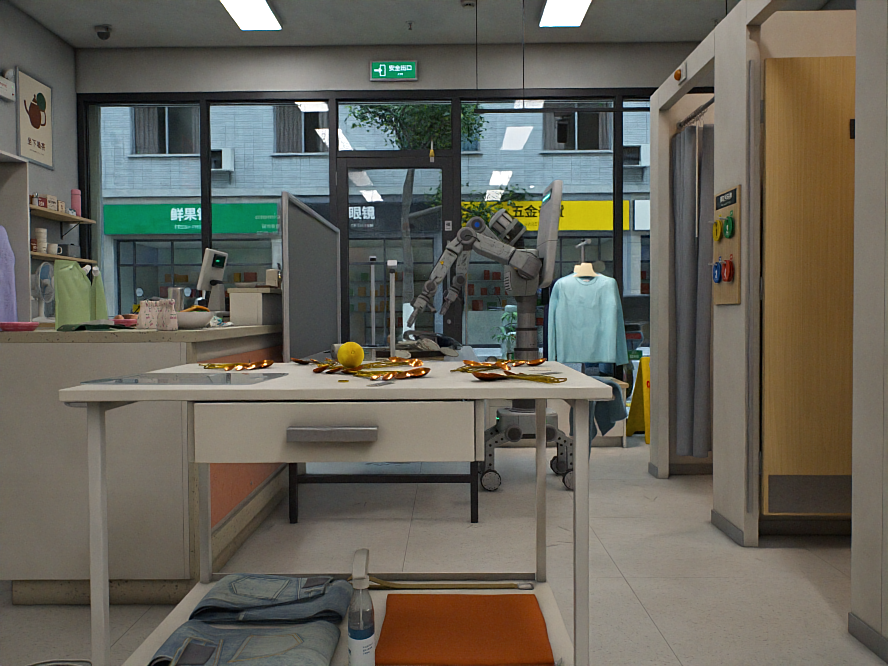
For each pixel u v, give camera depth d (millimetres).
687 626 2314
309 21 5373
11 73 4941
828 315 3010
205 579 2046
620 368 5917
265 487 3454
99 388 1401
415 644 1636
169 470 2485
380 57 5858
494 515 3588
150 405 2479
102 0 4989
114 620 2389
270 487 3548
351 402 1372
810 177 2998
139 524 2491
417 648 1616
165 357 2474
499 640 1652
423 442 1372
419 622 1753
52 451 2487
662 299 4315
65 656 2140
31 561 2498
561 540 3190
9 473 2491
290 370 1807
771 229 3011
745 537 3084
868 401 2159
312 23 5410
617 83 5845
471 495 3456
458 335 5923
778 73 2992
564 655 1602
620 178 5875
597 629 2296
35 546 2497
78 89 5889
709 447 4241
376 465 4777
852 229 2996
